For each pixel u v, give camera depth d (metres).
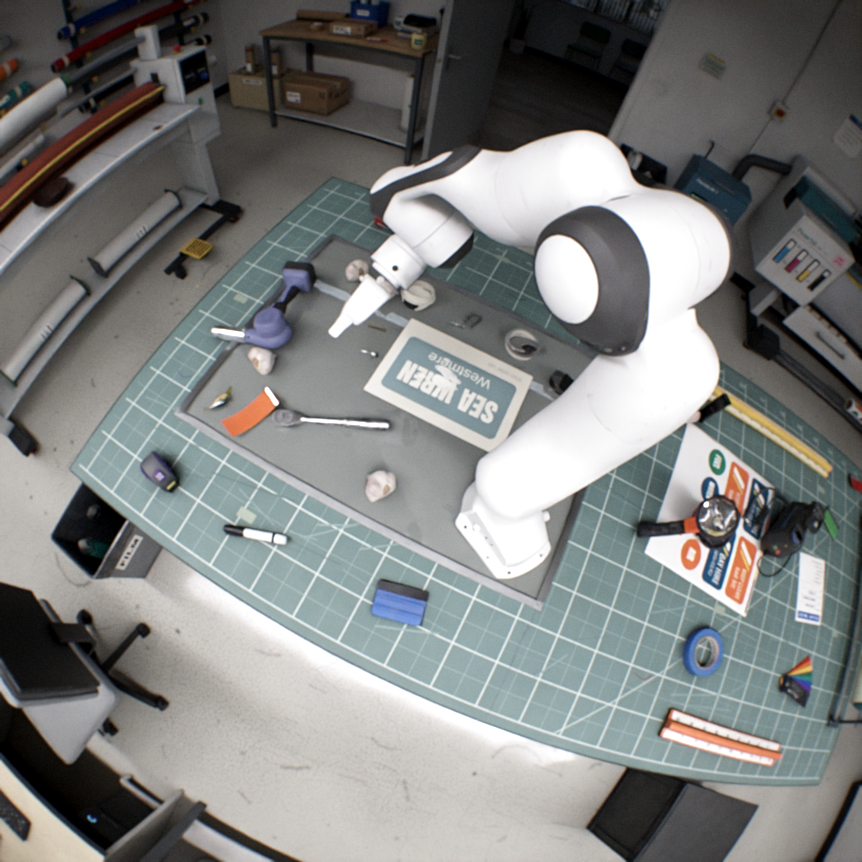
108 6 1.298
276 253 1.103
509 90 3.645
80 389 1.774
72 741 0.819
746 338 2.537
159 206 1.914
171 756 1.207
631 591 0.849
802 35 0.967
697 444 1.027
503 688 0.742
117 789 1.014
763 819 1.199
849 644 0.825
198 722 1.297
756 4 0.997
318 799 1.239
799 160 1.624
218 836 0.982
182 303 2.048
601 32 3.660
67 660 0.805
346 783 1.285
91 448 0.817
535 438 0.498
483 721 0.711
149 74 1.337
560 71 4.262
